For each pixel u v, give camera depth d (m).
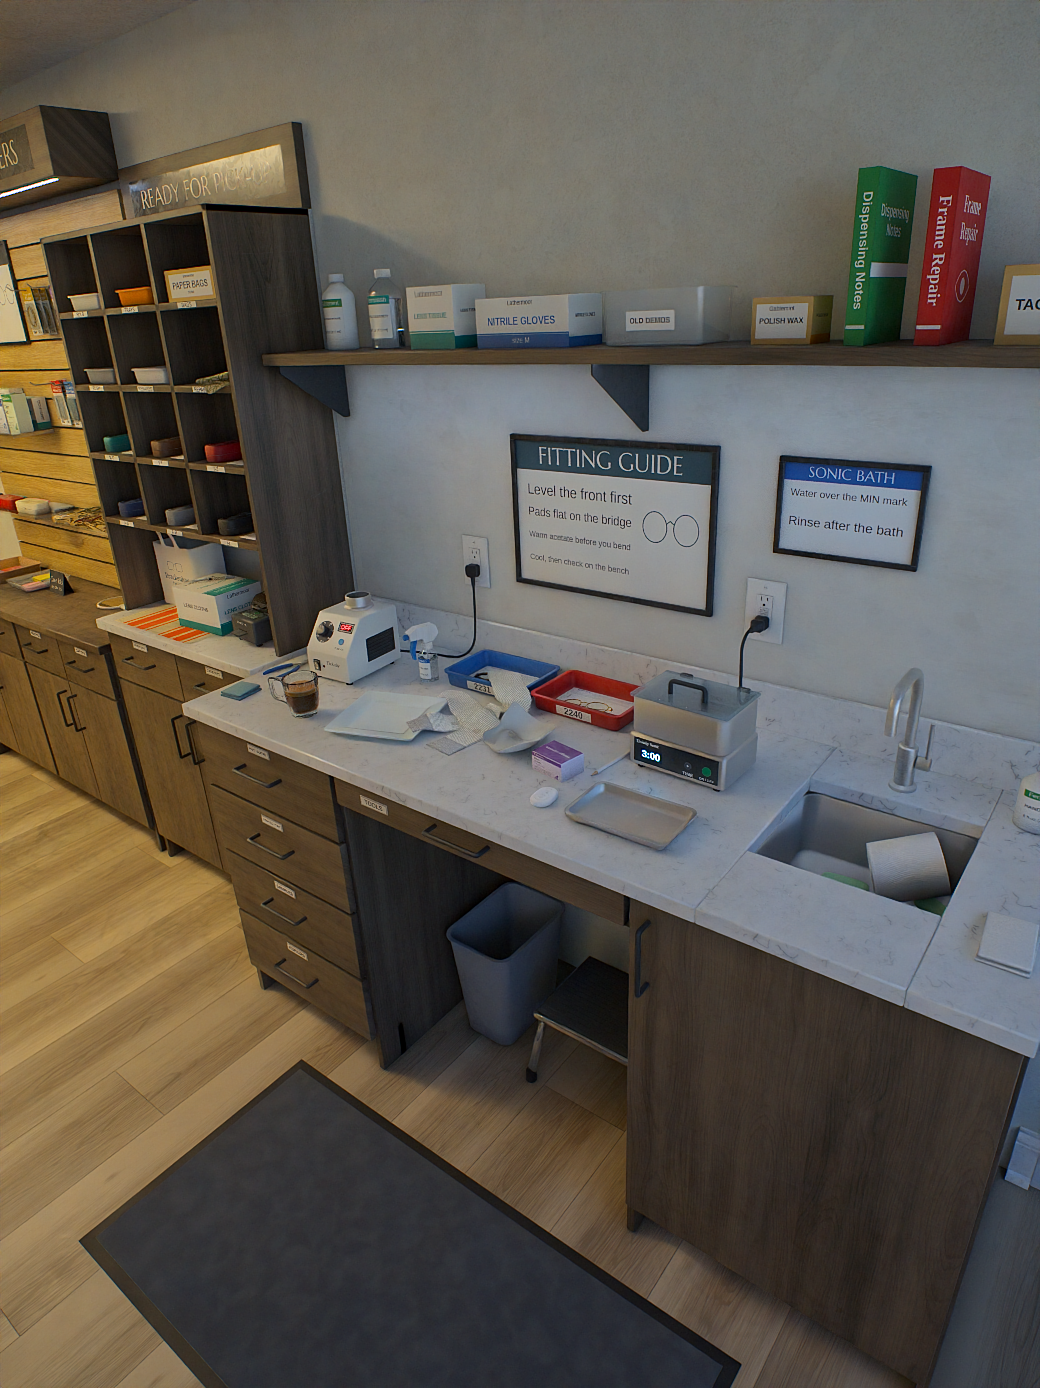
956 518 1.416
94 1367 1.530
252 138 2.040
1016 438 1.321
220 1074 2.145
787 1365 1.489
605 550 1.860
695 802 1.528
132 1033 2.281
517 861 1.505
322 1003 2.174
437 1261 1.687
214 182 2.172
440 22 1.671
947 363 1.146
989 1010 1.053
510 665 2.107
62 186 2.486
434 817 1.574
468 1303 1.611
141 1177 1.887
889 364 1.190
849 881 1.507
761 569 1.661
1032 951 1.124
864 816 1.549
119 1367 1.529
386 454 2.169
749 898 1.277
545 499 1.910
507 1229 1.742
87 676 2.885
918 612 1.508
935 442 1.394
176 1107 2.057
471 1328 1.569
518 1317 1.583
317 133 1.956
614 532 1.830
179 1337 1.573
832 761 1.637
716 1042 1.363
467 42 1.652
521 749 1.690
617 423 1.740
